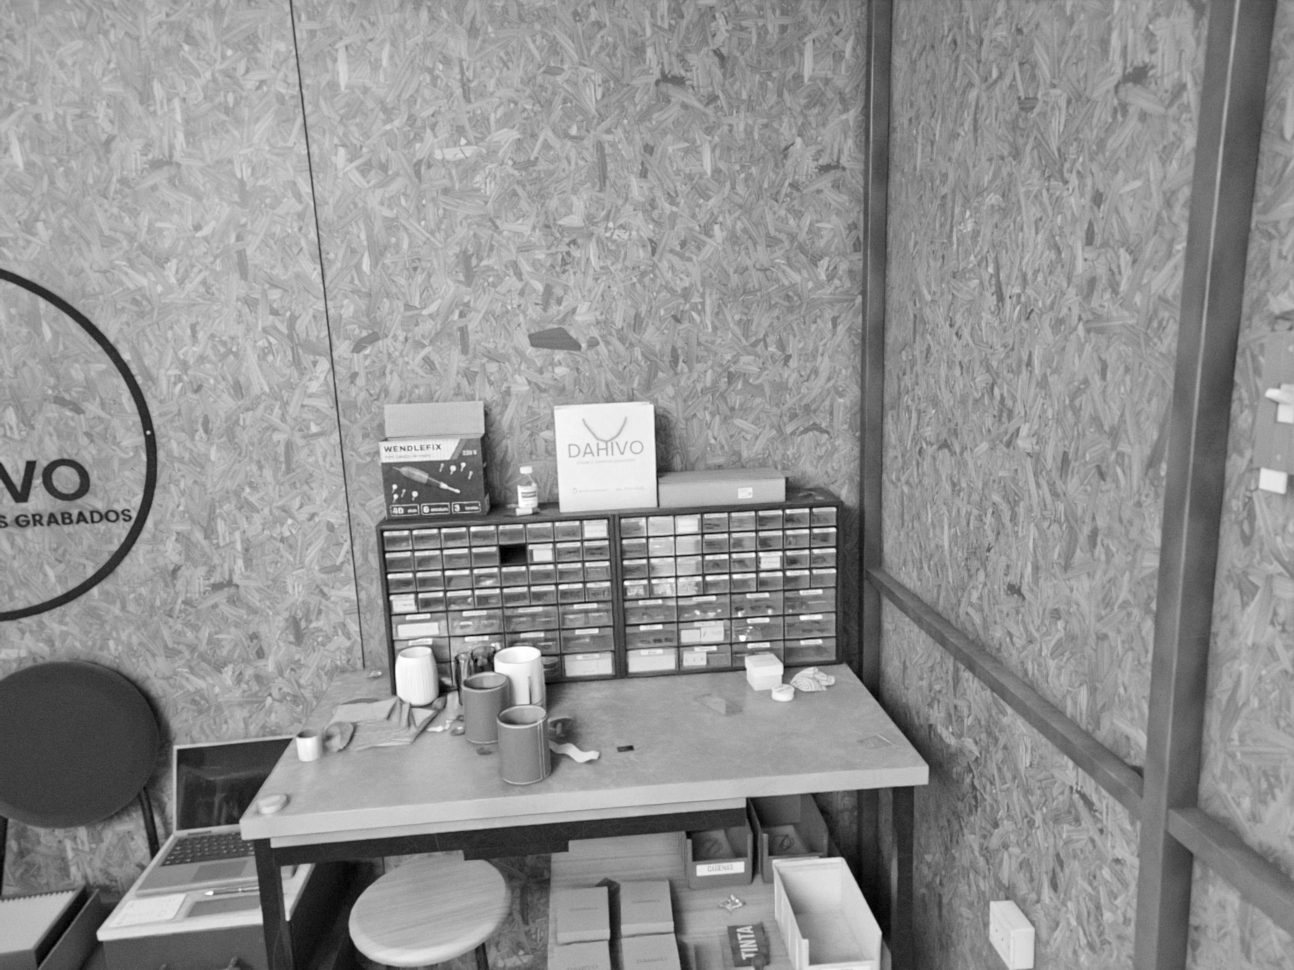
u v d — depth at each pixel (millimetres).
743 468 2086
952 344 1661
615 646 1966
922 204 1768
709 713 1799
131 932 1745
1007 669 1510
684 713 1803
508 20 1862
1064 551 1319
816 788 1560
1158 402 1095
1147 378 1113
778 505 1933
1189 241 971
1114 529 1196
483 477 1920
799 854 2013
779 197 1974
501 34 1866
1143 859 1112
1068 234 1269
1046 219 1324
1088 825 1302
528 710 1613
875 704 1814
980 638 1610
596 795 1528
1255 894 938
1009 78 1414
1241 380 962
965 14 1554
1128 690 1186
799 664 2012
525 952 2282
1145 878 1111
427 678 1867
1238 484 973
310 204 1899
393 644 1944
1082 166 1229
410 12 1845
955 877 1788
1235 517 980
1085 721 1291
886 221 1967
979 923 1691
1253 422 948
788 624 2079
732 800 1570
